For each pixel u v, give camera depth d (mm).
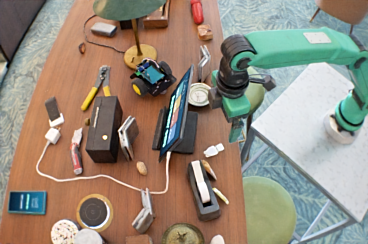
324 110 1036
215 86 577
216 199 745
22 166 784
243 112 542
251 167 1757
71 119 883
